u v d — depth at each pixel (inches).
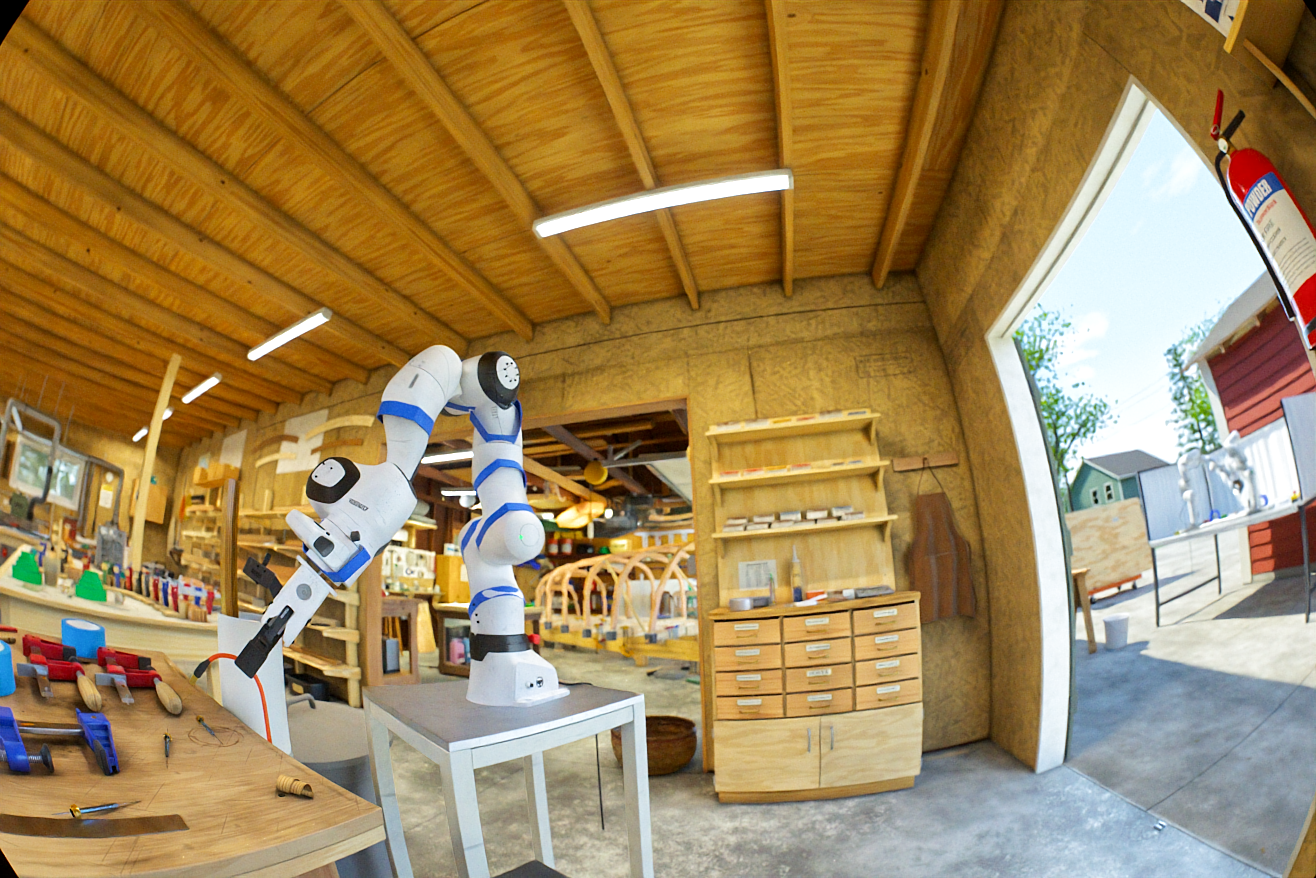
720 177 66.73
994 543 73.92
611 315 117.95
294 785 9.28
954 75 44.14
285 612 15.04
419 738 21.26
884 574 83.13
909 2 33.74
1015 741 55.22
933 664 75.19
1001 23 31.45
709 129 61.89
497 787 68.38
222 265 62.19
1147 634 82.66
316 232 69.18
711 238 91.60
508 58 44.62
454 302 106.88
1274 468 50.04
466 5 34.42
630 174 71.65
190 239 51.91
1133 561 164.04
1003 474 69.63
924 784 56.78
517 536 30.84
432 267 90.81
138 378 92.09
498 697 28.44
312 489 19.73
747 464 96.95
